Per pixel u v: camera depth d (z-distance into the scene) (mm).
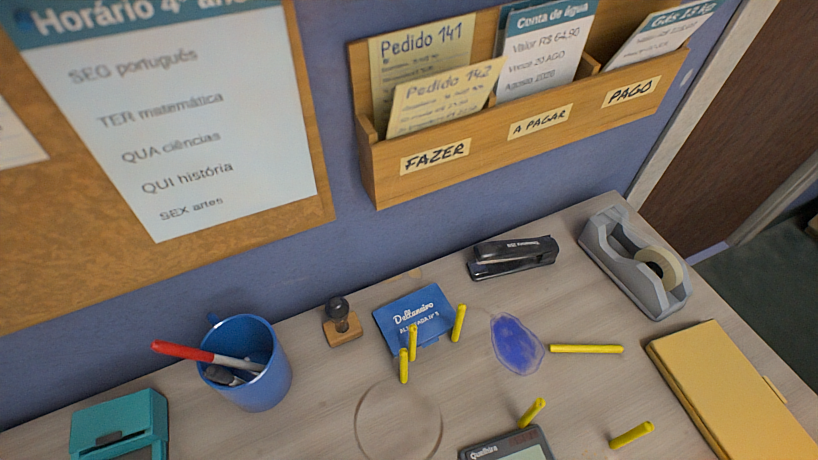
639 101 501
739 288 1445
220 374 374
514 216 684
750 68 707
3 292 360
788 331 1356
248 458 473
